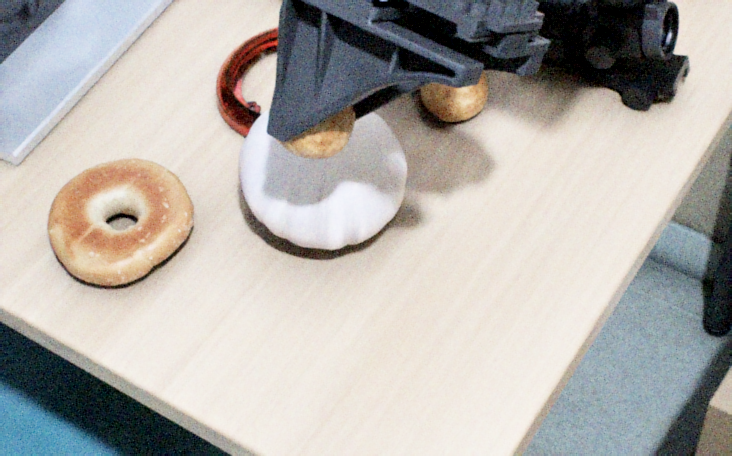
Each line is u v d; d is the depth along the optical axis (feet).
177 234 2.568
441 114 2.768
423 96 2.785
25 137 2.803
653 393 5.201
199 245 2.641
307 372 2.438
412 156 2.763
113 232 2.563
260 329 2.504
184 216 2.586
